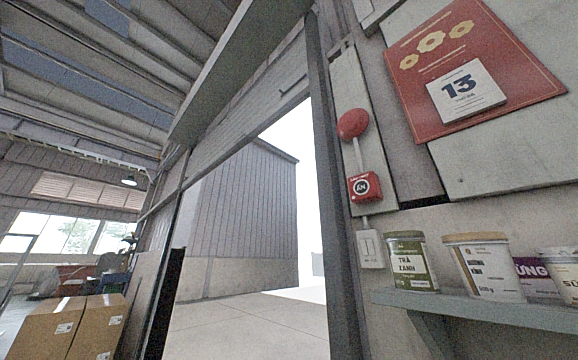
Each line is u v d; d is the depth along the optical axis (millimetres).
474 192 478
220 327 3759
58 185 8785
